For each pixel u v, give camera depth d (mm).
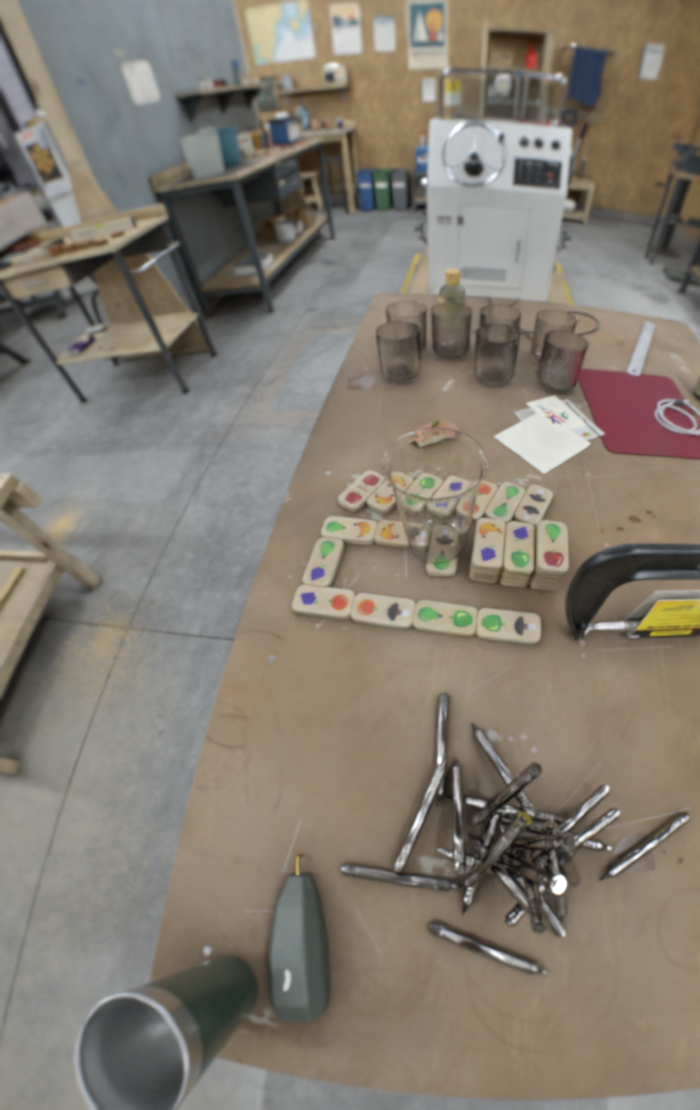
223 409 2016
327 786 413
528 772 332
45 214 3642
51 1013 766
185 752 1163
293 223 2936
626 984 318
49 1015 762
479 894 363
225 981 274
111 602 1424
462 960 333
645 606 465
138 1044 220
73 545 1566
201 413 2006
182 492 1709
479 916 353
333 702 458
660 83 2888
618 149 3508
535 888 306
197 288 2433
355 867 365
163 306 2077
